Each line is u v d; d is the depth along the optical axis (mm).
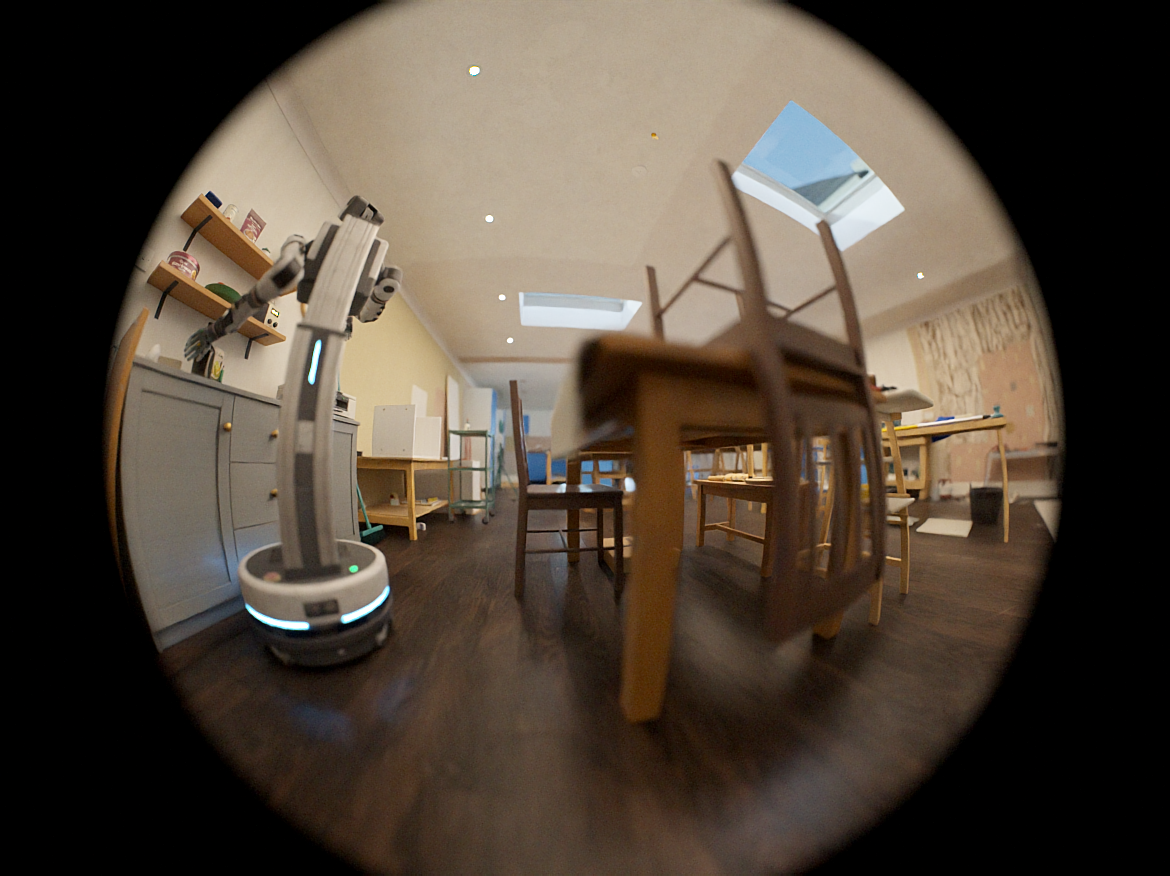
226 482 425
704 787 210
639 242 1992
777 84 383
